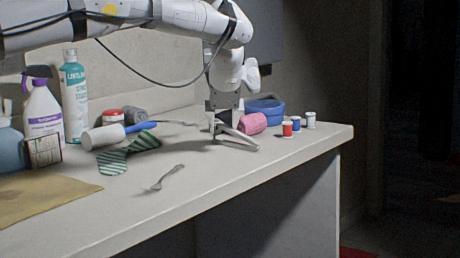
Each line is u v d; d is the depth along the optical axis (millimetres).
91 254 888
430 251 2721
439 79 4079
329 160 1601
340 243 2843
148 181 1167
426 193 3459
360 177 3070
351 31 2794
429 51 4085
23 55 1245
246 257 1890
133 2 964
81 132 1469
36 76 1361
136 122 1612
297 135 1474
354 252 2734
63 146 1428
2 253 867
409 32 6771
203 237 2007
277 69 2326
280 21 2129
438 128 3985
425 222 3047
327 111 2697
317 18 2527
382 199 3165
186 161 1291
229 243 1928
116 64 1667
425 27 4069
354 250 2757
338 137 1492
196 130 1569
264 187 1777
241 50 1166
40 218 997
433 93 4128
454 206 3245
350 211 3022
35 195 1101
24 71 1339
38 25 796
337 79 2738
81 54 1567
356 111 2939
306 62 2497
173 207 1025
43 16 798
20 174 1228
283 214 1749
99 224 961
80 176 1216
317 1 2510
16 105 1431
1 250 877
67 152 1404
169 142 1457
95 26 854
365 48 2936
